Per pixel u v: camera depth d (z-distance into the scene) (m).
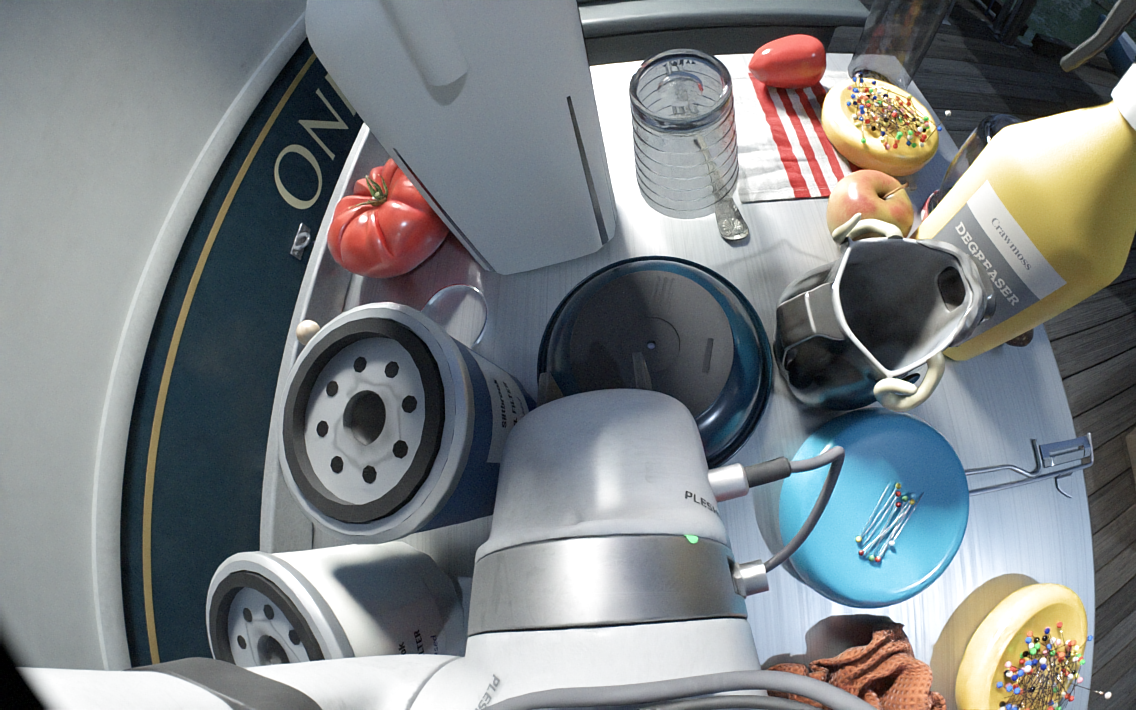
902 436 0.178
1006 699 0.092
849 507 0.168
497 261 0.258
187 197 0.375
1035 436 0.190
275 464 0.185
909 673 0.126
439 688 0.057
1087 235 0.110
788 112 0.340
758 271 0.269
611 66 0.392
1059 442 0.182
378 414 0.133
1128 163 0.087
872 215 0.223
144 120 0.297
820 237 0.278
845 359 0.175
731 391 0.206
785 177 0.304
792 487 0.183
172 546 0.252
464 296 0.277
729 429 0.203
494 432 0.147
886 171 0.283
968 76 1.680
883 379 0.152
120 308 0.267
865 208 0.225
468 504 0.137
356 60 0.119
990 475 0.185
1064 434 0.185
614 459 0.108
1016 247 0.147
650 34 0.524
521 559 0.076
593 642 0.059
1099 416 0.836
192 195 0.383
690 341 0.208
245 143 0.494
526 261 0.265
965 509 0.153
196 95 0.383
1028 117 1.514
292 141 0.608
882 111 0.299
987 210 0.158
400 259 0.250
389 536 0.105
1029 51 1.826
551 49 0.145
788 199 0.296
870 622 0.157
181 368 0.352
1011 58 1.771
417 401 0.131
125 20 0.228
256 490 0.433
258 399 0.486
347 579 0.118
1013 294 0.157
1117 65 1.235
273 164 0.562
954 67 1.706
